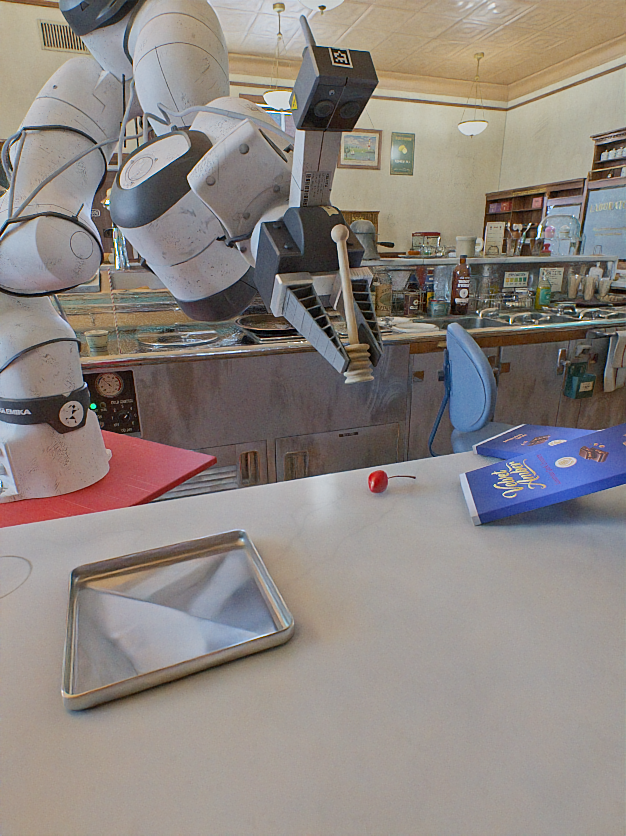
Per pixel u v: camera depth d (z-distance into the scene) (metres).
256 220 0.390
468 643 0.283
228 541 0.377
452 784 0.209
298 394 1.776
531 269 2.887
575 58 7.225
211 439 1.719
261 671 0.266
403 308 2.687
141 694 0.253
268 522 0.411
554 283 2.972
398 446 1.996
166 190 0.408
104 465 0.748
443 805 0.201
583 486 0.376
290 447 1.832
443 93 8.337
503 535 0.389
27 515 0.633
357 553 0.368
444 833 0.192
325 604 0.316
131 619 0.302
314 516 0.419
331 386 1.811
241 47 6.782
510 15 5.931
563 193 7.852
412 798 0.204
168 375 1.601
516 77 8.126
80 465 0.701
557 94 7.779
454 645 0.282
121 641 0.285
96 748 0.226
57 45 5.010
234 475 1.793
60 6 0.604
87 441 0.713
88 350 1.640
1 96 4.990
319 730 0.233
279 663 0.271
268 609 0.309
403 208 8.749
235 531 0.378
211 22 0.564
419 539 0.385
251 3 5.584
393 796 0.205
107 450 0.811
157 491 0.697
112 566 0.346
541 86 8.029
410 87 8.108
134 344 1.735
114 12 0.582
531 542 0.379
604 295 2.876
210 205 0.365
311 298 0.347
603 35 6.535
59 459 0.680
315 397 1.803
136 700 0.250
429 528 0.400
